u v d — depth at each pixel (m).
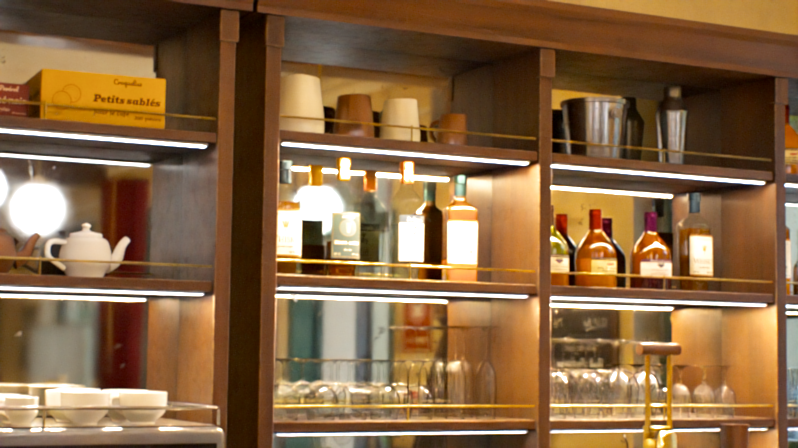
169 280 3.191
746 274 4.024
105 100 3.183
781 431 3.893
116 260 3.259
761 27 4.282
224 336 3.228
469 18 3.517
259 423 3.250
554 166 3.672
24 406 2.824
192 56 3.425
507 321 3.708
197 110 3.377
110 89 3.189
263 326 3.270
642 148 3.777
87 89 3.169
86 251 3.176
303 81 3.421
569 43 3.659
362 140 3.419
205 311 3.265
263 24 3.331
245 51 3.429
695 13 4.179
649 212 3.888
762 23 4.285
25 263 3.167
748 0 4.267
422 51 3.700
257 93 3.352
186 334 3.363
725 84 4.083
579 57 3.746
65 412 2.929
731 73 3.926
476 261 3.639
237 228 3.415
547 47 3.631
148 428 2.926
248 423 3.297
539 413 3.569
